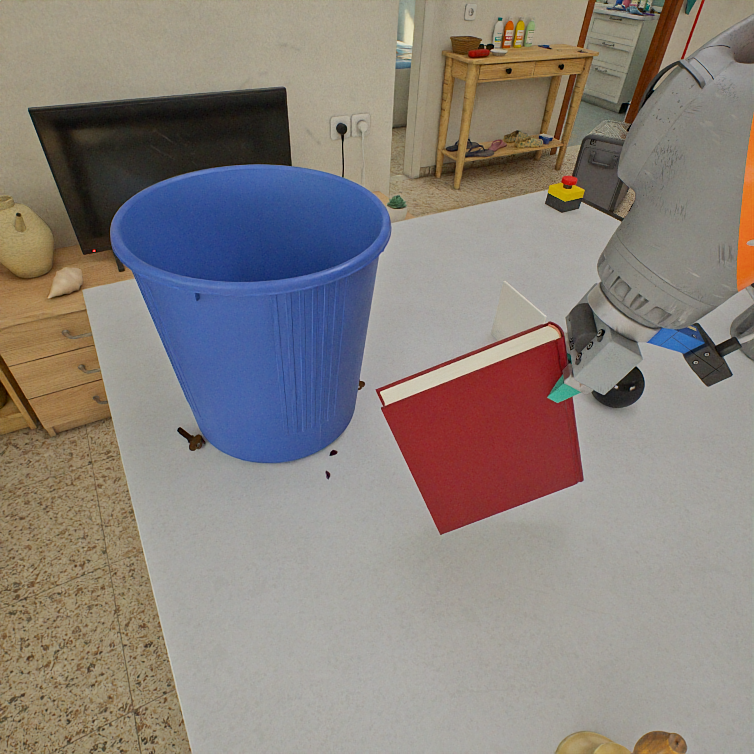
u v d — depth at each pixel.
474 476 0.556
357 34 1.791
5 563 1.402
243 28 1.613
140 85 1.571
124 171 1.526
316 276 0.482
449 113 3.437
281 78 1.757
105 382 0.812
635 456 0.739
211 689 0.494
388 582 0.582
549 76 3.744
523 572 0.598
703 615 0.567
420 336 0.937
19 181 1.567
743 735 0.481
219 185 0.677
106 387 0.804
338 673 0.509
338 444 0.734
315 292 0.502
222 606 0.554
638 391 0.776
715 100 0.332
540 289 1.078
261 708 0.484
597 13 5.163
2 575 1.376
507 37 3.338
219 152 1.626
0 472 1.629
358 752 0.461
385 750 0.462
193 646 0.523
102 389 1.710
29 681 1.189
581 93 3.587
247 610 0.552
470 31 3.238
